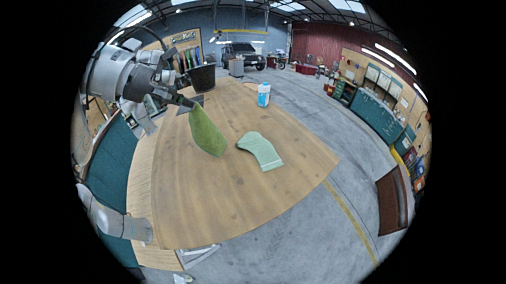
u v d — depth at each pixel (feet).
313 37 19.708
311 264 1.198
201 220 0.728
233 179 1.052
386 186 1.671
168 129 1.665
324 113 6.825
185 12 8.483
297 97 8.558
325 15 8.325
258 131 1.559
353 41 9.342
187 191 0.922
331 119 6.299
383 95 3.882
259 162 1.183
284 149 1.320
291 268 1.261
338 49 15.545
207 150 1.052
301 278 0.839
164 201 0.791
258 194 0.939
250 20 17.746
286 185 0.991
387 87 2.766
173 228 0.604
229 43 22.493
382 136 4.622
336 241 1.553
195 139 0.959
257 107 2.059
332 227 2.005
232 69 12.791
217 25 16.452
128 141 3.335
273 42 27.045
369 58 3.335
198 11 10.086
